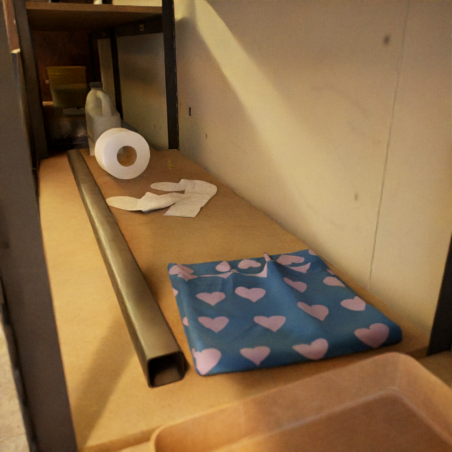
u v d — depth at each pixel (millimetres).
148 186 1160
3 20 263
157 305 556
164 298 645
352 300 620
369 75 686
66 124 2163
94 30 3046
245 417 399
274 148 1011
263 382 484
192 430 379
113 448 418
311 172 879
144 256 774
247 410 397
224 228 894
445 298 509
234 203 1036
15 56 1128
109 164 1178
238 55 1125
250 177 1157
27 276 321
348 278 702
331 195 825
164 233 869
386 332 537
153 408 449
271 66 972
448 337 537
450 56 546
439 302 507
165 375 491
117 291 615
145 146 1217
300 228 949
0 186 294
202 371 486
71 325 582
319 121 829
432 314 631
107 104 1556
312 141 860
